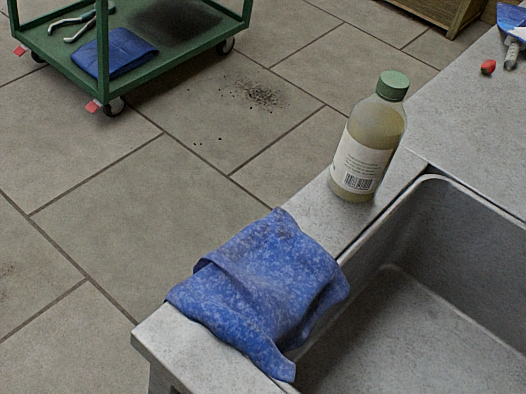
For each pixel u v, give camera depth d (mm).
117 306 1635
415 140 896
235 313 633
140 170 2012
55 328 1573
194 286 676
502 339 905
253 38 2648
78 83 2086
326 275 694
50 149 2049
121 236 1808
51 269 1703
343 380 845
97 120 2175
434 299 956
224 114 2256
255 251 721
